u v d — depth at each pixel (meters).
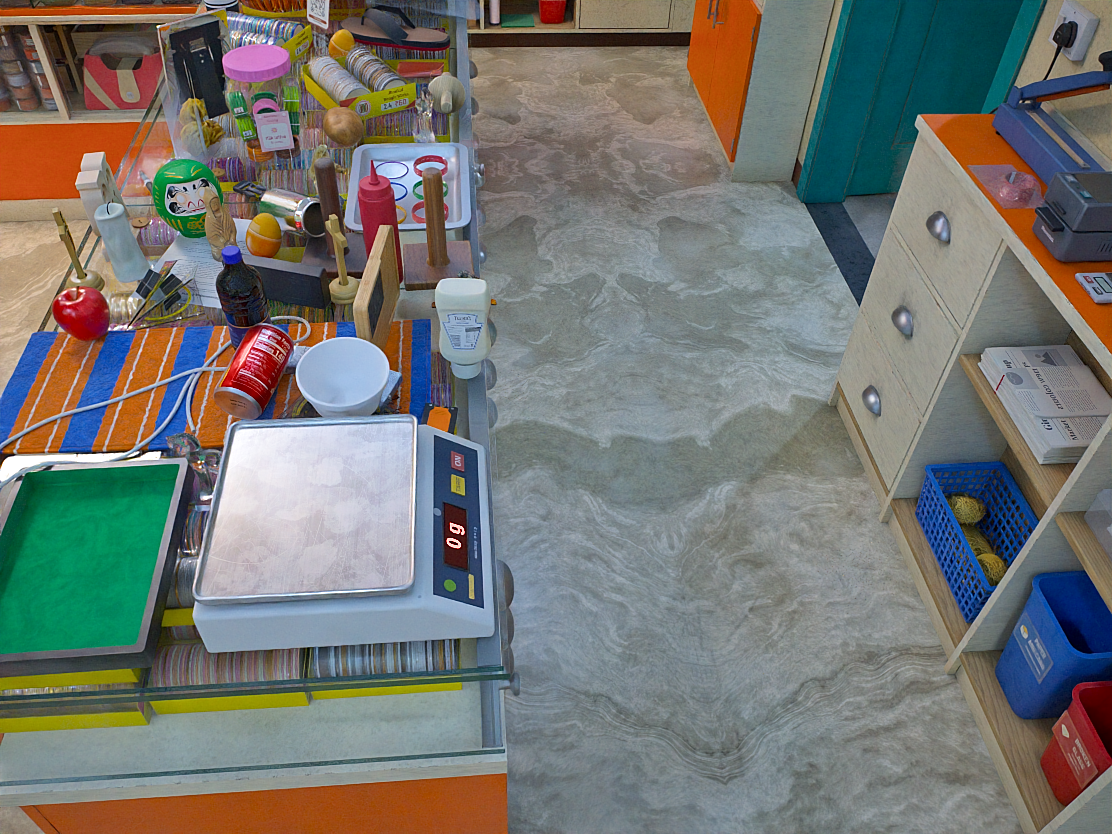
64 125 2.980
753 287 3.051
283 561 0.915
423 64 1.967
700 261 3.149
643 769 1.858
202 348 1.286
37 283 2.949
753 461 2.482
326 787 1.124
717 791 1.830
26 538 1.039
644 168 3.592
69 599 0.983
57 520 1.059
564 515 2.327
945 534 2.077
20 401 1.198
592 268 3.099
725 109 3.506
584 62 4.283
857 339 2.430
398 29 2.016
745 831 1.775
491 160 3.599
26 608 0.973
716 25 3.577
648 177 3.543
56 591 0.989
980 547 2.089
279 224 1.455
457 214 1.551
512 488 2.387
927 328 2.051
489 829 1.267
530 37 4.354
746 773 1.858
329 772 1.075
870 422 2.371
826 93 3.152
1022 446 1.738
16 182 3.107
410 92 1.813
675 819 1.788
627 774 1.850
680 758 1.877
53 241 3.120
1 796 1.046
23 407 1.191
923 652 2.072
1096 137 1.821
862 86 3.124
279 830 1.207
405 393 1.233
